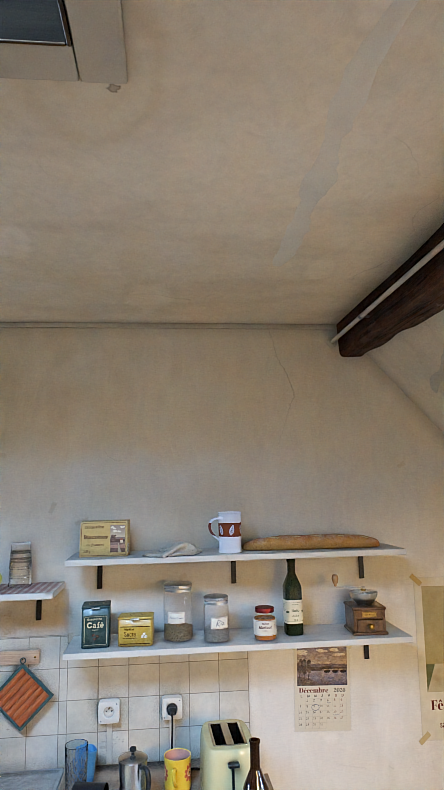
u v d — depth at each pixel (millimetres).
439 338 1791
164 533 2076
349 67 874
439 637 2107
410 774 2017
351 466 2187
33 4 800
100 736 1932
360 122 1009
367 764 2008
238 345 2226
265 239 1478
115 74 858
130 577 2038
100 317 2115
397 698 2057
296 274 1728
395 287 1629
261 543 1961
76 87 905
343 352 2226
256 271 1697
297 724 2006
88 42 796
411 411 2249
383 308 1796
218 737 1803
